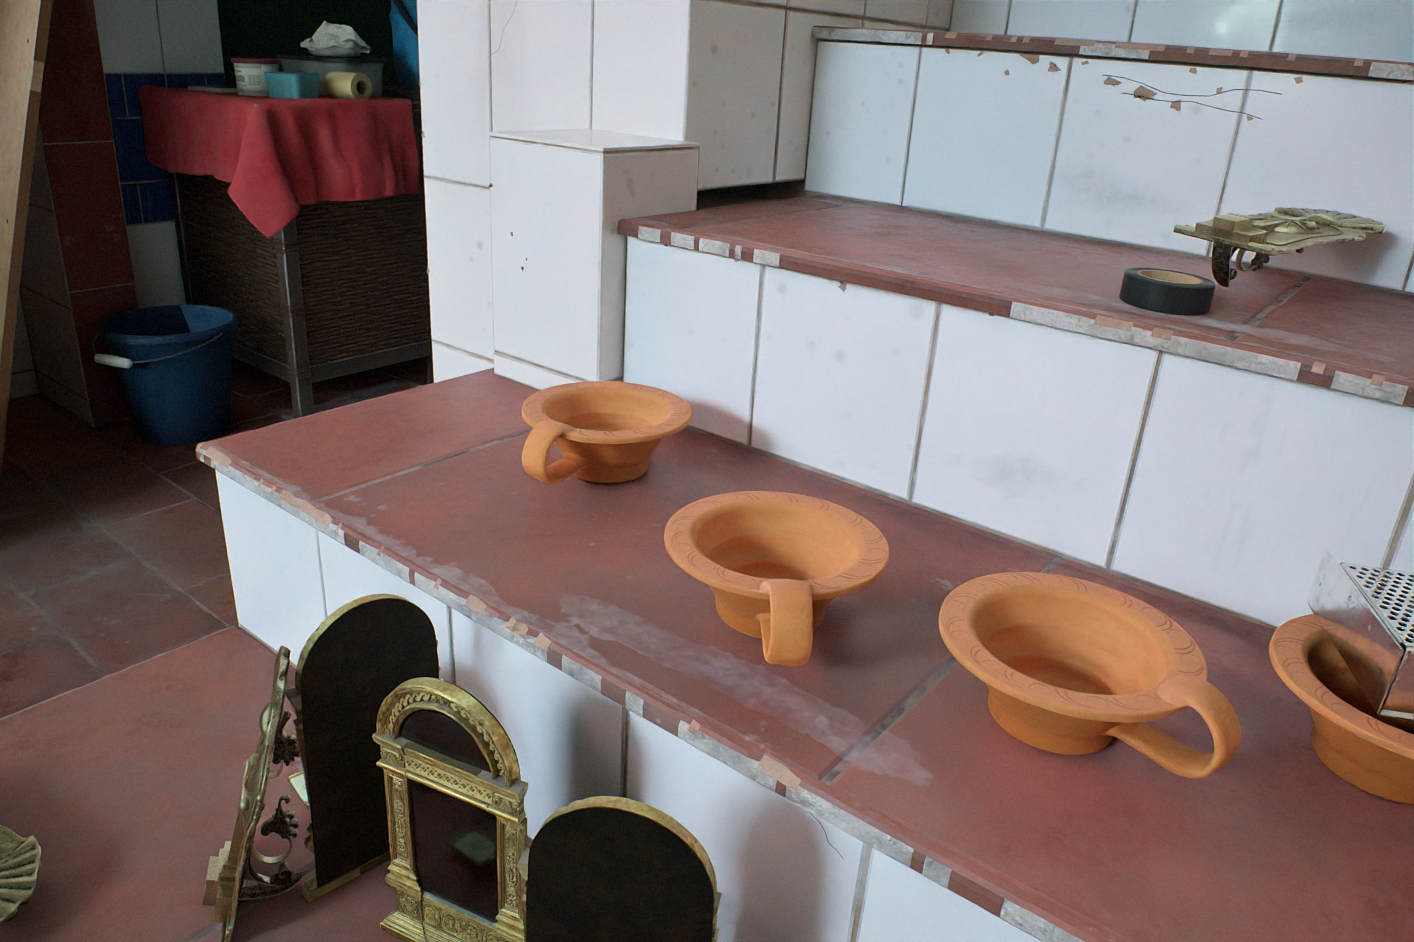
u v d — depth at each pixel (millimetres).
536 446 692
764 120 1000
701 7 880
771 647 499
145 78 2270
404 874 542
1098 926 386
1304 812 453
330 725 552
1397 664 430
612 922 431
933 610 607
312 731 544
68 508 1761
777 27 973
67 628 1414
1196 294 623
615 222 844
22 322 2214
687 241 803
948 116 964
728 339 818
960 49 938
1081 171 900
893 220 933
